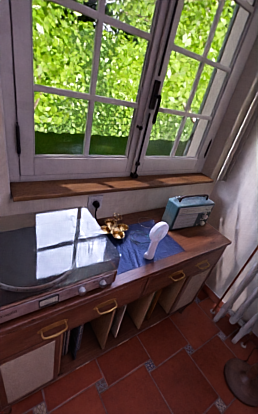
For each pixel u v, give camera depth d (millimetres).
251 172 1490
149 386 1265
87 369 1268
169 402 1222
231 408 1263
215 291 1872
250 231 1551
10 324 652
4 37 700
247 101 1381
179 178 1478
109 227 1115
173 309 1483
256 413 1270
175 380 1321
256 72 1292
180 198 1207
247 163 1504
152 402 1205
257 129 1421
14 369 807
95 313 898
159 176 1425
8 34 701
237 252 1655
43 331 762
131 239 1109
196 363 1432
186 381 1329
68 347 1131
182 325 1641
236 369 1417
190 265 1181
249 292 1619
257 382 1381
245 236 1586
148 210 1411
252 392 1324
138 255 1029
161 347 1469
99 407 1137
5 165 817
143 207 1400
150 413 1163
